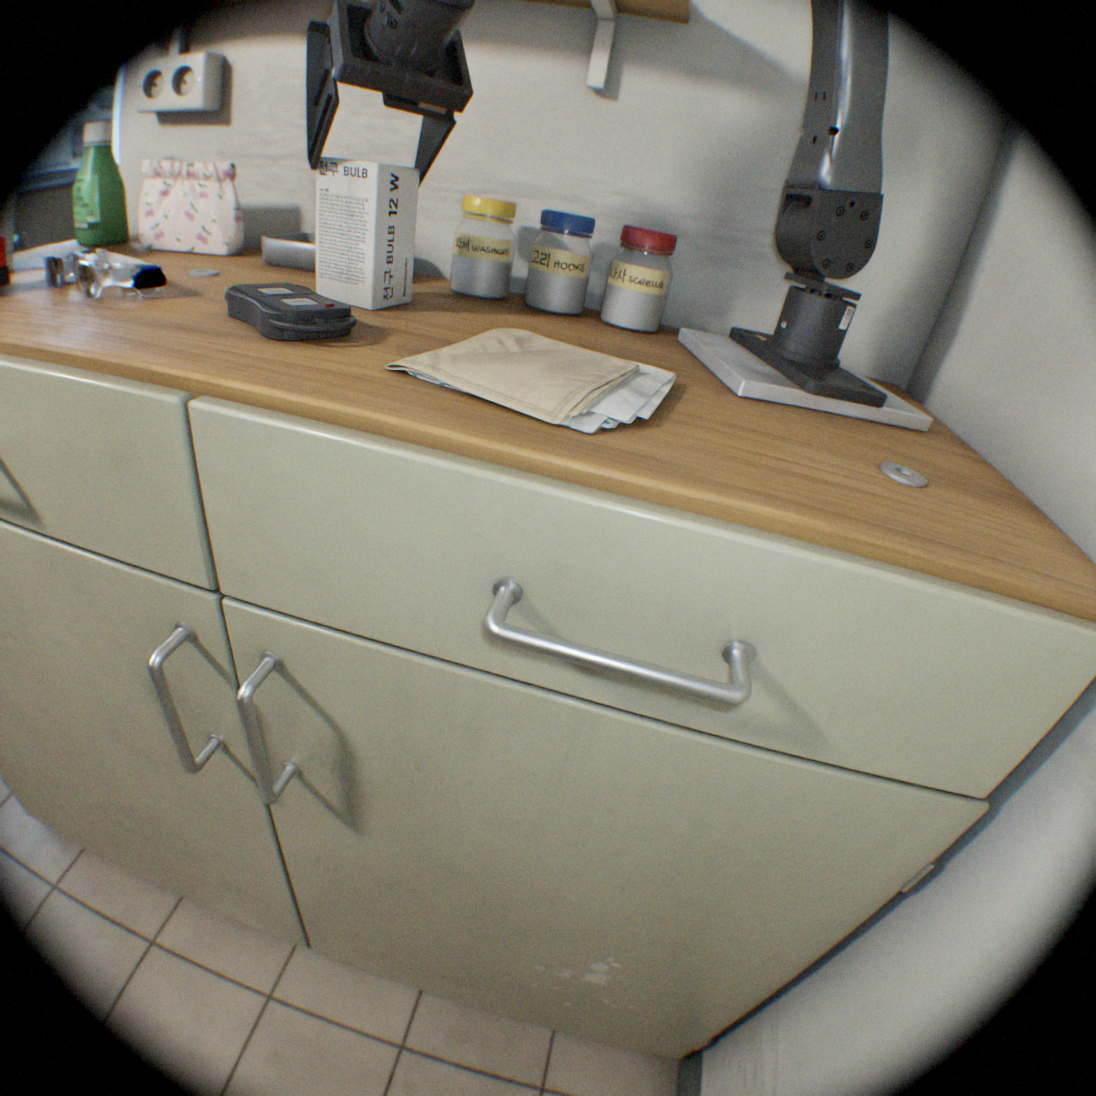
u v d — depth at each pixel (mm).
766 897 410
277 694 402
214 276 510
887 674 282
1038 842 290
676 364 482
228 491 311
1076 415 344
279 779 437
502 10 510
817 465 328
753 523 268
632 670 266
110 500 337
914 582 254
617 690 327
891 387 596
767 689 303
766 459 321
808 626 277
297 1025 678
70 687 480
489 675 347
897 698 288
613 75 527
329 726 408
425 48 343
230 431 290
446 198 624
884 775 319
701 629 292
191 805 543
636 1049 663
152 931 730
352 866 526
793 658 289
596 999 586
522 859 448
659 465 286
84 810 648
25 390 306
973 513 314
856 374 538
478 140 585
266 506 311
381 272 458
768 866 388
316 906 608
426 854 479
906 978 361
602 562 283
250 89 591
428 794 426
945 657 269
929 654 270
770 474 302
